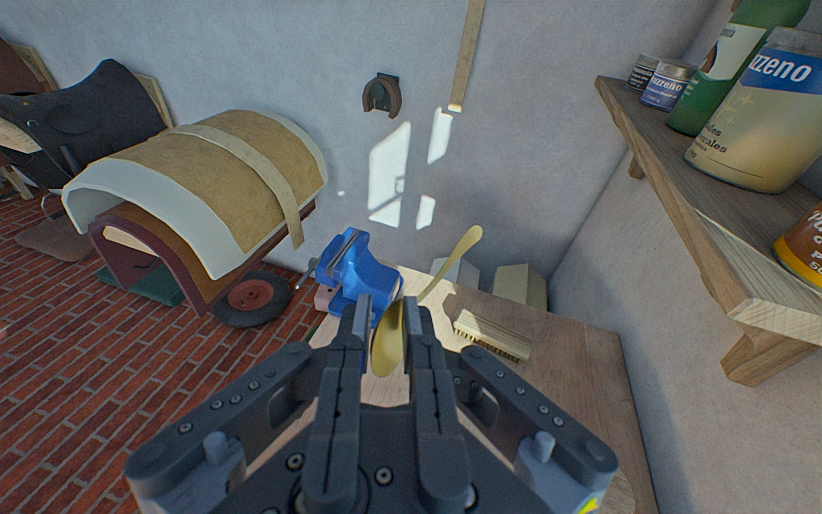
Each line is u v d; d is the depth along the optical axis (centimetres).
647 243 75.9
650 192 81.5
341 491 6.9
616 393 64.0
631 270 79.2
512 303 78.6
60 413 126.2
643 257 75.7
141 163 83.7
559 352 69.6
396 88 108.6
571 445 9.1
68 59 148.6
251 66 124.4
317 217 163.6
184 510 7.6
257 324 161.5
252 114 116.1
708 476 44.0
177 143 93.3
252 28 115.5
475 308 75.8
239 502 7.3
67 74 154.3
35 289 165.5
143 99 134.7
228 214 89.7
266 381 10.5
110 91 127.2
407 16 99.4
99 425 124.9
